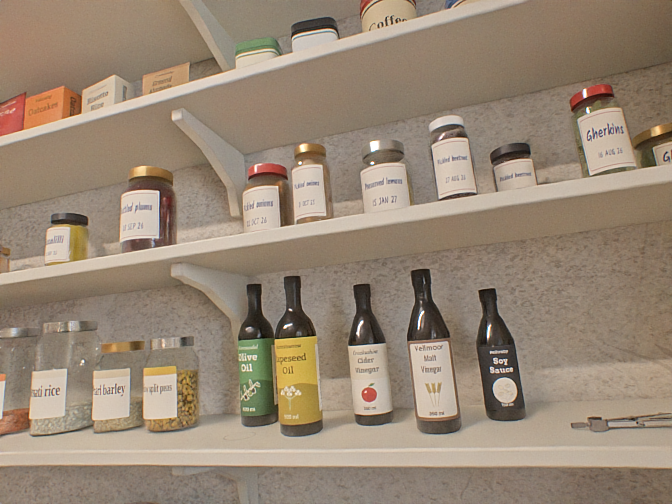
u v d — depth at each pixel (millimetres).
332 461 493
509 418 553
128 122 729
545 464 430
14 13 805
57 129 734
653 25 596
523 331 685
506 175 628
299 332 602
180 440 608
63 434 732
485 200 496
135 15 831
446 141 583
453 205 506
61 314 976
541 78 704
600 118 532
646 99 694
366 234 568
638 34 613
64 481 890
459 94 734
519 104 753
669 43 641
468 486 667
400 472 700
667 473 598
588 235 682
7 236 1075
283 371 594
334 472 732
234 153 858
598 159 528
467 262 731
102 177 949
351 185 820
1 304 948
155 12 828
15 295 833
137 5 808
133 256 633
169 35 893
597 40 617
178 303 887
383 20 667
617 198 493
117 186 996
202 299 871
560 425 511
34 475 915
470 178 571
